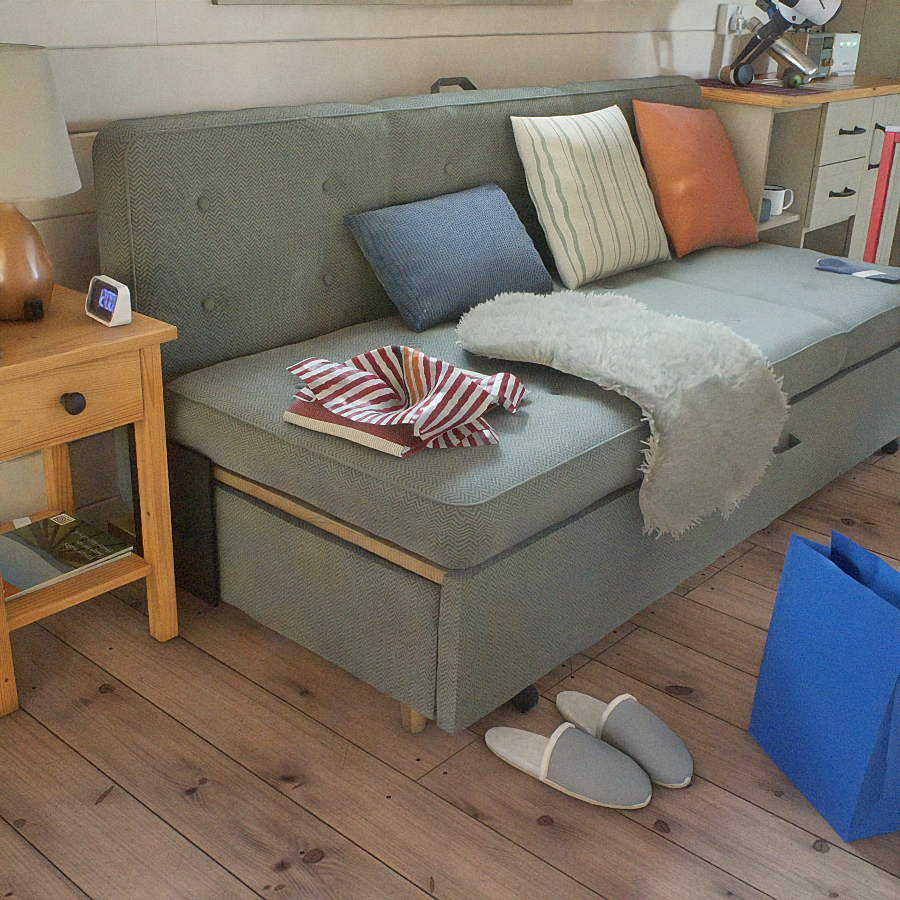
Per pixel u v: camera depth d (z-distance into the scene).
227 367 1.992
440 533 1.576
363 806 1.620
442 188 2.426
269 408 1.835
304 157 2.120
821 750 1.626
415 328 2.199
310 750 1.731
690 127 2.898
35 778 1.649
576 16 2.985
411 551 1.685
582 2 2.987
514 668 1.752
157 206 1.919
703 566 2.178
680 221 2.842
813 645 1.641
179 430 1.929
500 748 1.726
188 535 1.994
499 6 2.751
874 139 3.652
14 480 2.122
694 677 1.948
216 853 1.524
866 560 1.650
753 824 1.614
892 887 1.509
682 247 2.840
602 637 1.948
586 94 2.755
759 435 2.056
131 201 1.895
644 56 3.270
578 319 2.135
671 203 2.845
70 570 1.886
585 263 2.532
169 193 1.928
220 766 1.689
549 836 1.578
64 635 1.996
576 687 1.909
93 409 1.745
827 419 2.447
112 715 1.792
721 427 1.949
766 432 2.076
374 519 1.655
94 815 1.583
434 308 2.212
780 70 3.597
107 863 1.500
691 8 3.382
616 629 2.082
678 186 2.847
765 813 1.636
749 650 2.032
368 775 1.682
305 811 1.607
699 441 1.907
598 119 2.651
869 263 2.935
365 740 1.759
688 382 1.918
